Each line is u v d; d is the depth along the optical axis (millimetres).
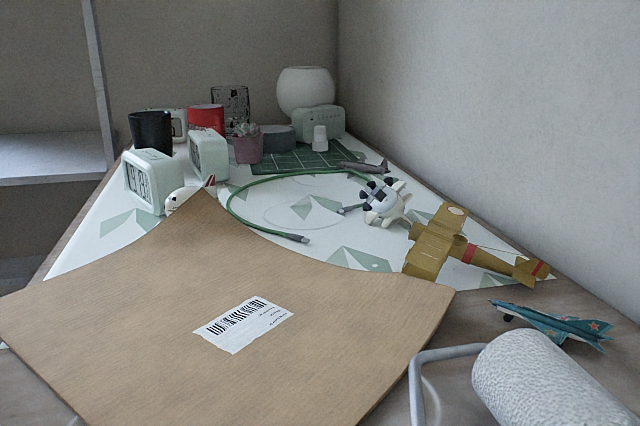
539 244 551
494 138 622
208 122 1008
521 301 450
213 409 317
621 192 433
